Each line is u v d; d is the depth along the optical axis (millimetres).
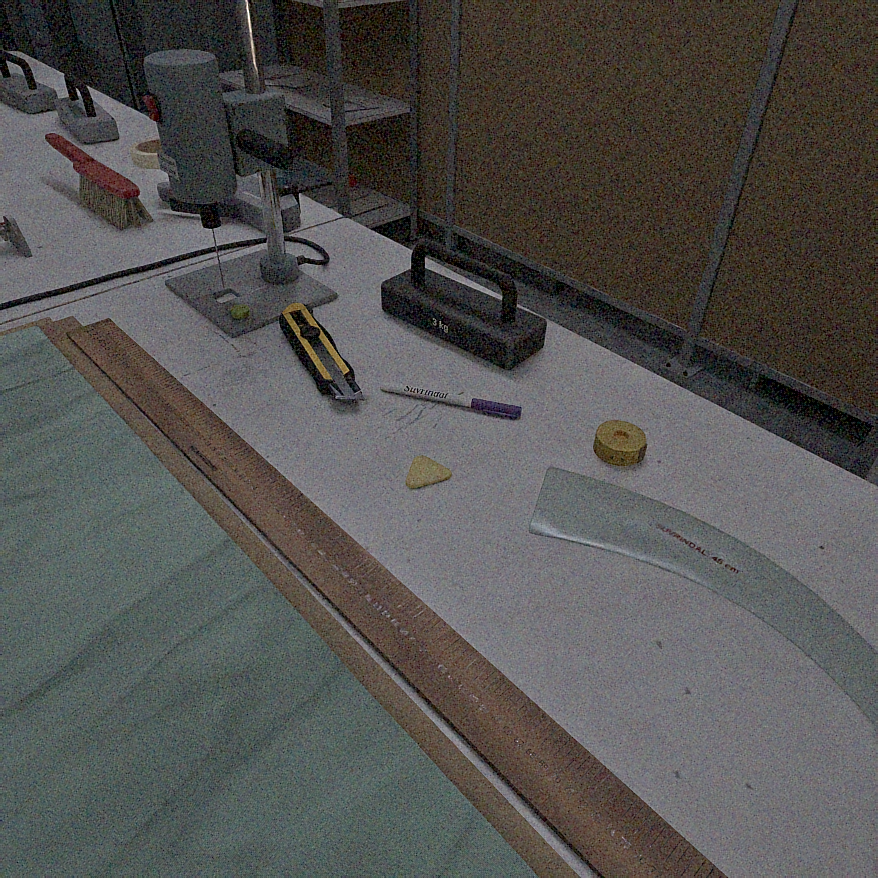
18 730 427
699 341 2252
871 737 456
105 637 479
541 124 2361
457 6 2401
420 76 2681
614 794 419
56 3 4817
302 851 379
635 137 2126
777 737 455
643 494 627
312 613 521
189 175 748
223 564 529
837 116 1708
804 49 1701
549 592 541
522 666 491
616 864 389
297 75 3030
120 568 523
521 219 2605
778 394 2233
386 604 521
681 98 1973
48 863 371
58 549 538
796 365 2051
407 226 3188
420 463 645
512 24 2281
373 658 493
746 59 1806
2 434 637
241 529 584
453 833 387
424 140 2812
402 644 495
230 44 4552
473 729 448
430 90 2673
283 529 577
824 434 2080
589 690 478
